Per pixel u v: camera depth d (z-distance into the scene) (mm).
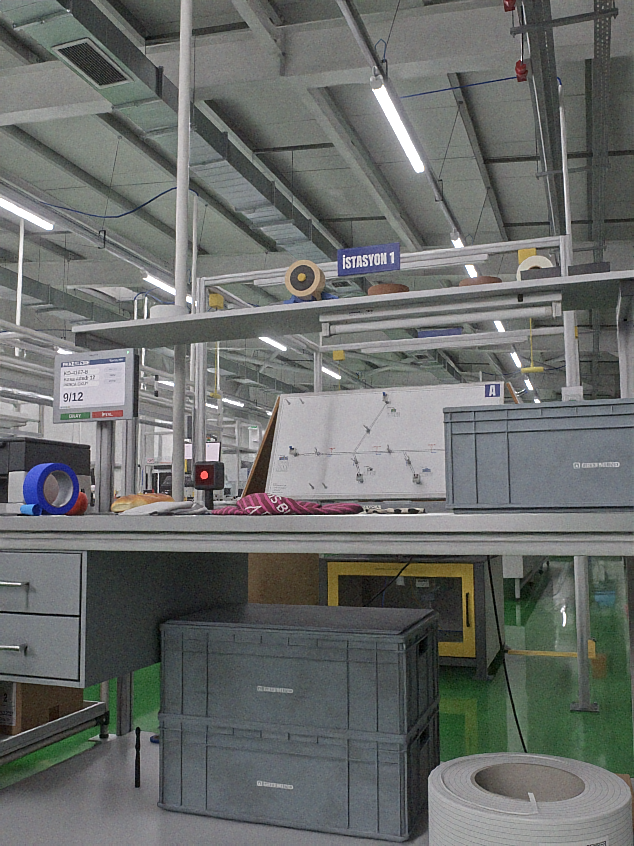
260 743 1723
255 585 3204
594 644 4864
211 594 2107
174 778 1784
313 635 1701
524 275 1970
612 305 2075
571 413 1528
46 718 2292
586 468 1508
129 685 2461
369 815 1626
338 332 2132
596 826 1300
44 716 2284
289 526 1427
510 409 1567
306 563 3328
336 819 1649
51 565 1619
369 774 1635
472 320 2011
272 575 3221
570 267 1931
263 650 1744
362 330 2110
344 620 1813
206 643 1787
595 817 1302
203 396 4054
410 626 1763
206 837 1641
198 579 2042
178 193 2654
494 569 4385
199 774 1764
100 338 2413
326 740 1674
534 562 8668
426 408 3922
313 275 2211
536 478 1537
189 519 1497
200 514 1793
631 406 1492
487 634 3993
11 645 1584
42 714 2276
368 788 1633
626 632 5327
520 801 1376
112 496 2201
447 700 3484
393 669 1642
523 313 1966
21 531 1651
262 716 1728
